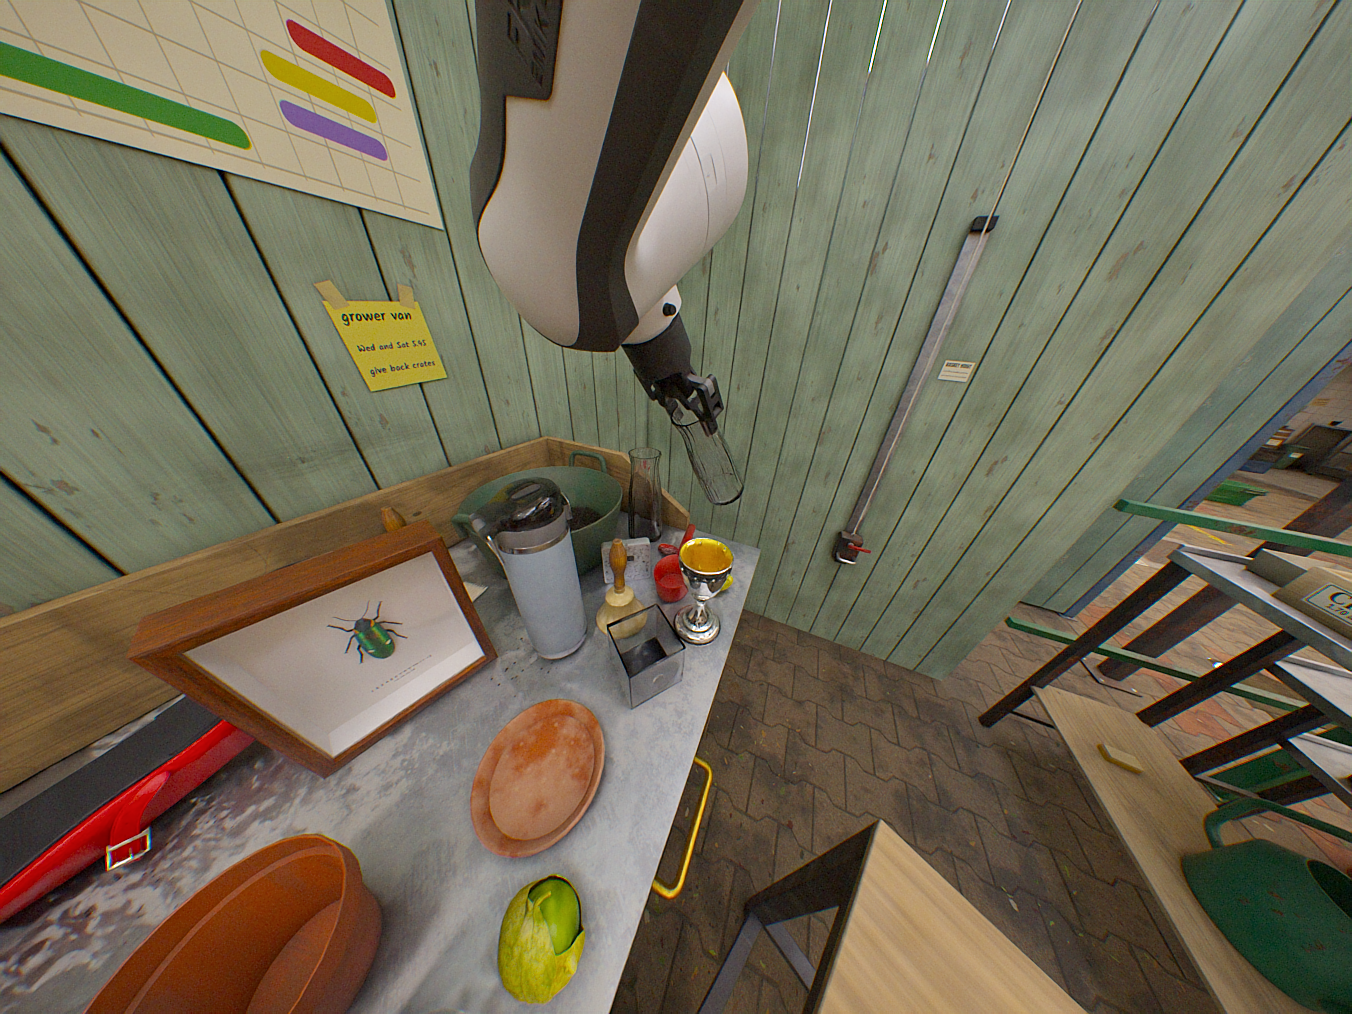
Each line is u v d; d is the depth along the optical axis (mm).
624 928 213
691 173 144
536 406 722
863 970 227
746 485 1202
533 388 700
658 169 88
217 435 318
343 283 376
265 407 344
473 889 224
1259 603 534
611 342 171
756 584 1417
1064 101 529
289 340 348
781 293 864
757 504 1221
